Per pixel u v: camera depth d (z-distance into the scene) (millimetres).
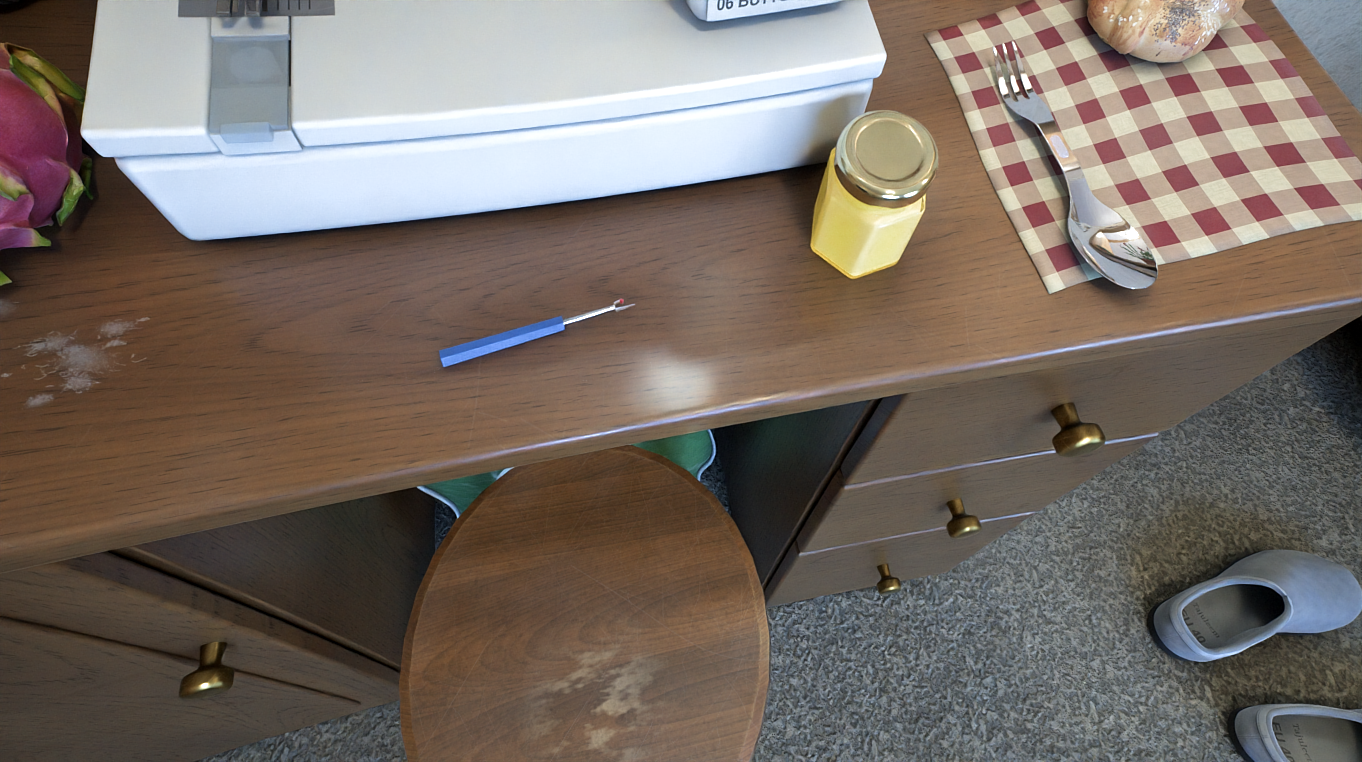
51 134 390
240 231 404
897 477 607
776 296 419
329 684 772
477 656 604
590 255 426
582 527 651
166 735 750
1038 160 466
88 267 408
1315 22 1007
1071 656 1075
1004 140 473
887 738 1016
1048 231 443
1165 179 461
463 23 389
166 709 669
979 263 433
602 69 381
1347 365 1293
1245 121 481
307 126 356
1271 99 488
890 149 382
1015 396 492
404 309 405
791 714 1021
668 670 603
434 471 371
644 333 405
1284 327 443
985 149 469
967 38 511
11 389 378
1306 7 981
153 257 412
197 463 364
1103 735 1035
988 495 707
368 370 388
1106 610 1104
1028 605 1101
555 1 400
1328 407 1259
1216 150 471
